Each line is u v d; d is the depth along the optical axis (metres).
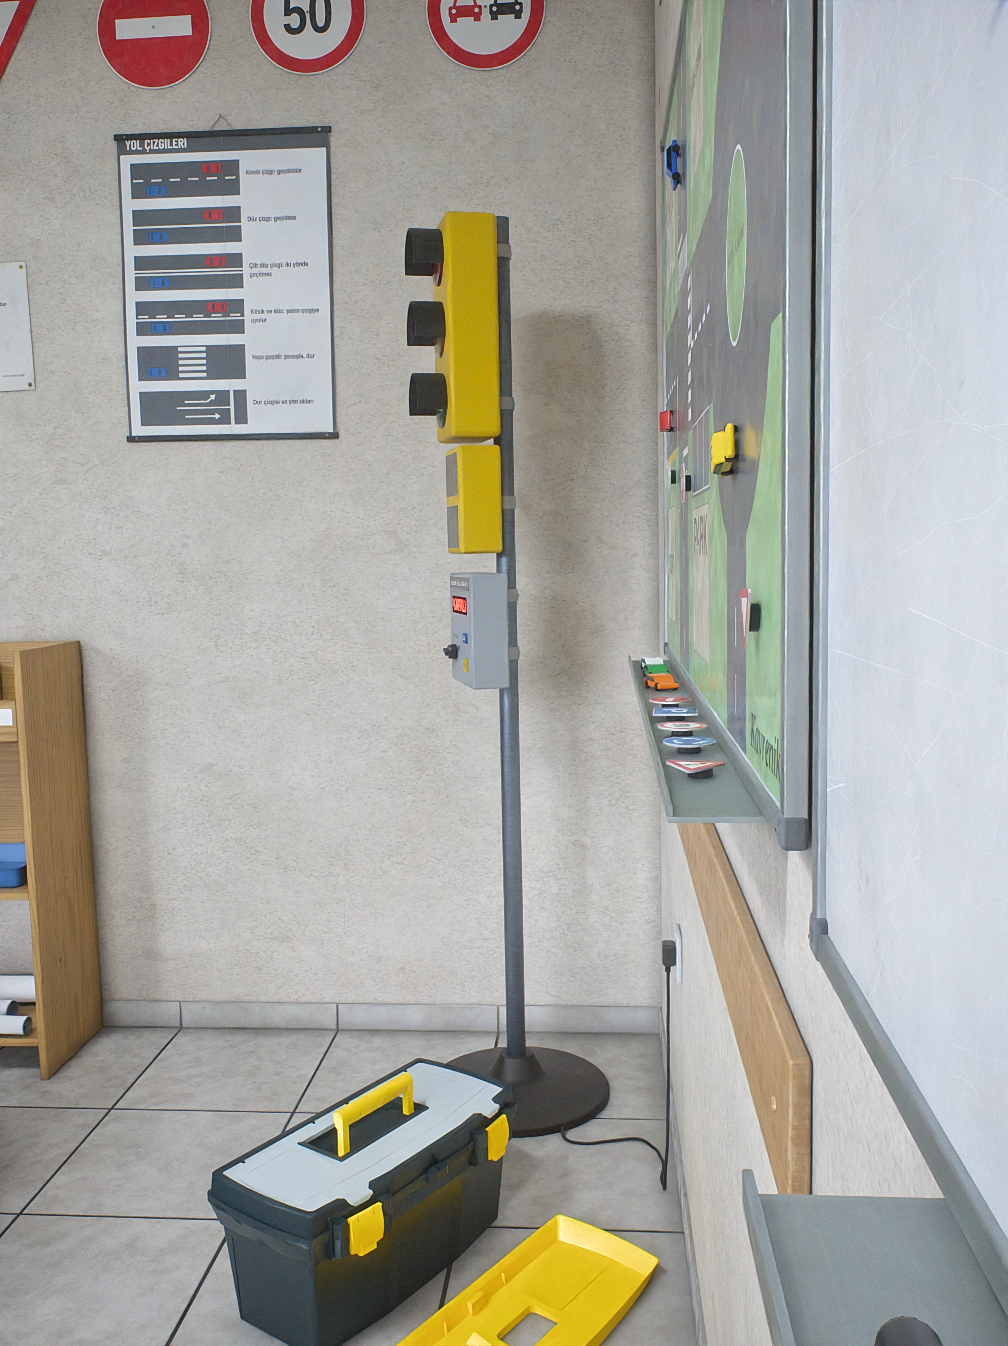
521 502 2.723
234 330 2.730
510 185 2.648
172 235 2.720
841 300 0.573
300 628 2.799
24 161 2.734
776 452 0.787
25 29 2.701
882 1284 0.358
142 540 2.808
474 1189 1.967
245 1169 1.794
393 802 2.826
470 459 2.308
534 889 2.820
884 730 0.497
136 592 2.823
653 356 2.663
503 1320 1.768
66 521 2.819
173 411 2.762
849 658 0.565
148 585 2.819
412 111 2.649
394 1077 2.097
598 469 2.700
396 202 2.673
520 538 2.732
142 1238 2.027
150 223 2.721
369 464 2.743
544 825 2.801
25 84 2.715
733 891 1.137
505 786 2.454
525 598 2.746
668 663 1.973
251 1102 2.522
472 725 2.789
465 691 2.782
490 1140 1.938
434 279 2.334
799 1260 0.371
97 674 2.853
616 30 2.594
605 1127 2.380
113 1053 2.787
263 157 2.682
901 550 0.465
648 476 2.692
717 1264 1.456
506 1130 1.982
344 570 2.775
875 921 0.518
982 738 0.369
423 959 2.862
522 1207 2.097
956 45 0.386
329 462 2.750
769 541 0.825
